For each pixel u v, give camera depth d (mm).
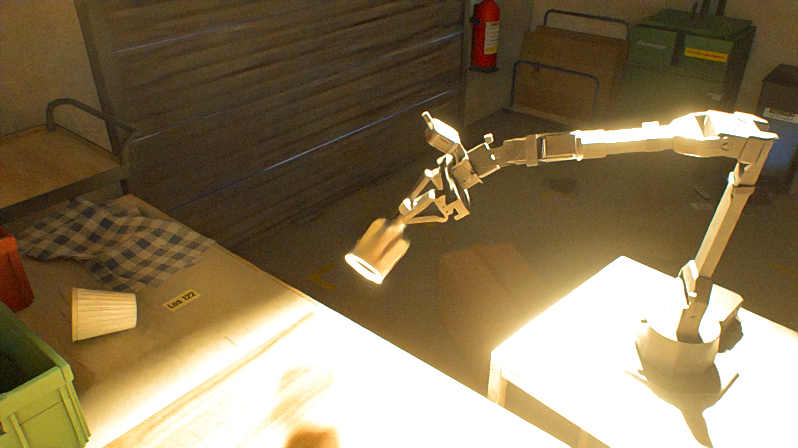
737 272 2912
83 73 2305
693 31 3445
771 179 3487
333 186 3457
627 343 1168
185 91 2592
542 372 1117
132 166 2485
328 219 3335
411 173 3799
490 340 2170
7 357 1144
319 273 2913
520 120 4525
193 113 2649
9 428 880
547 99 4469
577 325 1226
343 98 3308
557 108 4440
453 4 3763
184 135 2641
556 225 3276
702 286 1032
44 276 1387
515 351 1164
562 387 1086
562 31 4441
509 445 992
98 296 1181
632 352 1148
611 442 1021
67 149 1967
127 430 1021
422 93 3813
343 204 3474
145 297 1322
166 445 993
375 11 3278
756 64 3796
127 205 1660
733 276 2885
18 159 1906
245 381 1112
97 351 1181
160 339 1209
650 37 3580
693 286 1035
